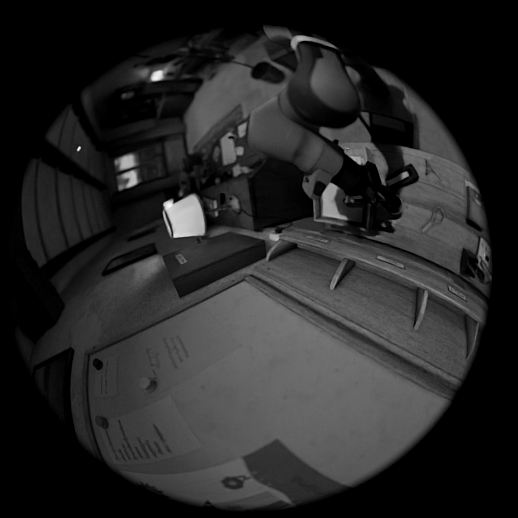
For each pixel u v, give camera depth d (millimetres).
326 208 617
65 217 883
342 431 88
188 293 438
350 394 135
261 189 791
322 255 516
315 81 58
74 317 359
